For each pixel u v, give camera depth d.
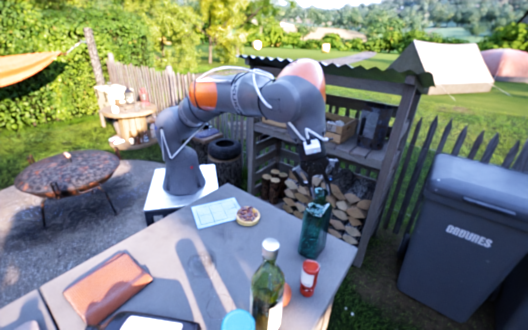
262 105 0.602
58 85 4.153
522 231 1.062
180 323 0.501
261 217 0.923
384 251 1.914
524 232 1.059
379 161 1.429
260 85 0.676
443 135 1.642
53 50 3.971
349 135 1.727
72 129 4.033
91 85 4.638
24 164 2.914
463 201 1.140
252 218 0.887
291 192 2.025
